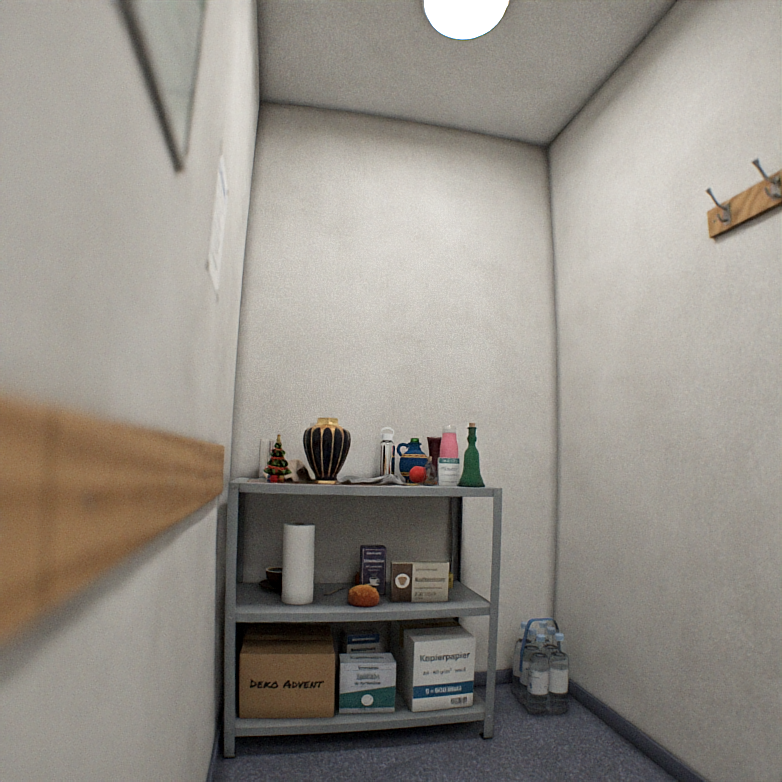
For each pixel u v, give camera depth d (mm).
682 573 1429
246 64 1427
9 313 281
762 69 1217
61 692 367
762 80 1215
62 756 369
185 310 853
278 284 2023
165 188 635
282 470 1618
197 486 969
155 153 569
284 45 1759
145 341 605
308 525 1665
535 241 2273
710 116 1370
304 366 2015
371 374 2066
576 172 2085
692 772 1313
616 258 1818
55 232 333
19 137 275
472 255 2201
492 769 1428
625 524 1712
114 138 429
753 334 1229
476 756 1499
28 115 282
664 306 1564
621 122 1774
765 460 1181
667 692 1439
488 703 1615
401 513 2040
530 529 2144
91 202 392
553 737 1606
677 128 1497
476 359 2161
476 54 1777
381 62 1841
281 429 1977
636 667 1584
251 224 2022
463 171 2233
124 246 491
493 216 2241
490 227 2232
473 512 2100
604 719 1699
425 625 1797
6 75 258
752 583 1193
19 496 269
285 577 1640
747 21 1267
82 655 412
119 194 459
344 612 1556
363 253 2104
